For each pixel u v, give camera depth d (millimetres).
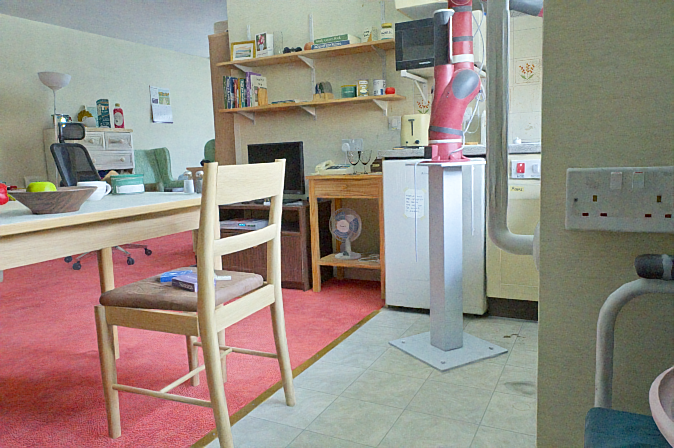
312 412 1746
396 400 1808
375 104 3338
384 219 2742
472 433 1582
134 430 1674
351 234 3329
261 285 1745
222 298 1543
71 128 4562
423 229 2648
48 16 5232
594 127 712
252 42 3597
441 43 2059
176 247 5085
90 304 3169
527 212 2441
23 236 1280
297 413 1743
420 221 2650
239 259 3465
